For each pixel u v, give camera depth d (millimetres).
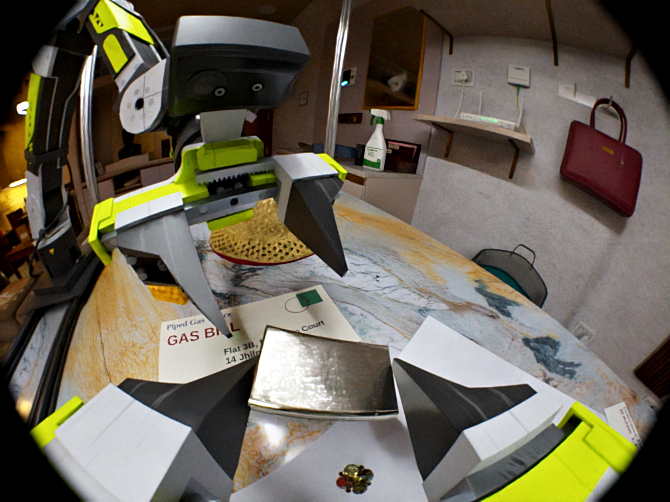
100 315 136
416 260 358
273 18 1402
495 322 231
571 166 293
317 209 114
